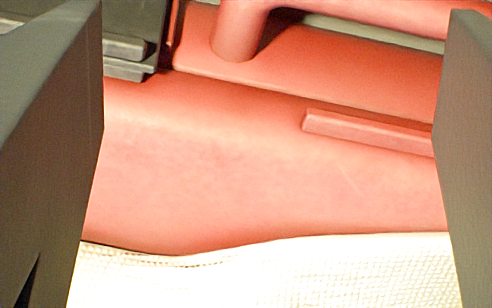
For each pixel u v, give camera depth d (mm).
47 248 70
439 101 83
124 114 361
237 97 372
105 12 369
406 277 394
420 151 372
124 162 372
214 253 392
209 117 365
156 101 364
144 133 363
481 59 73
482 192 74
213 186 377
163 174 375
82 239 401
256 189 377
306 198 379
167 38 374
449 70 80
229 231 393
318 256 386
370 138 369
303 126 368
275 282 388
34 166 65
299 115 373
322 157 368
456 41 78
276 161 368
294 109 374
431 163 374
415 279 394
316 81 384
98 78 81
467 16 78
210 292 388
